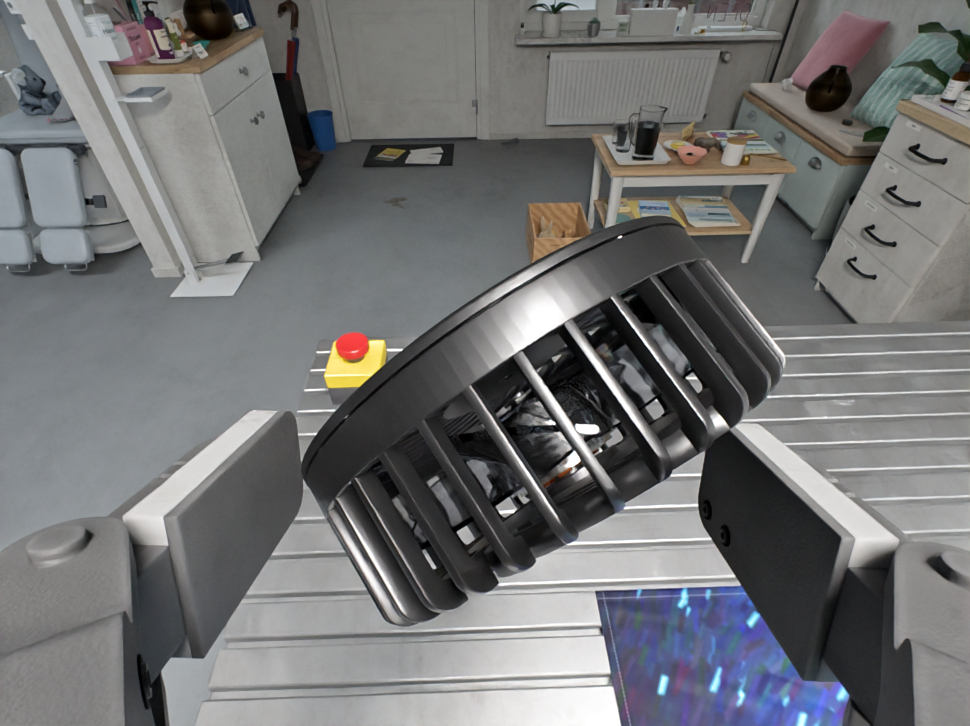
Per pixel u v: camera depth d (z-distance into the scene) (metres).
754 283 2.249
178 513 0.062
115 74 1.904
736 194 2.934
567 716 0.401
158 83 1.926
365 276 2.338
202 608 0.067
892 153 1.755
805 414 0.632
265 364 1.895
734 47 3.314
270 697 0.424
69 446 1.617
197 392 1.790
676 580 0.484
